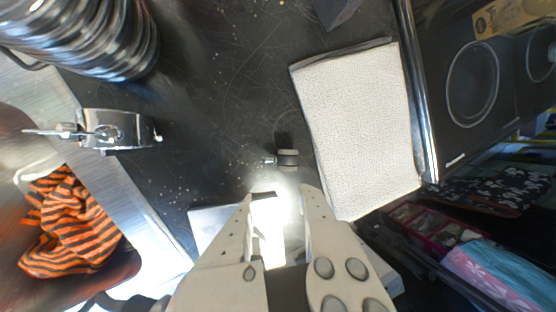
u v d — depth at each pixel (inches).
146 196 7.69
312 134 8.35
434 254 43.21
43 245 9.66
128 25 4.61
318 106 7.86
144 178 7.53
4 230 9.91
